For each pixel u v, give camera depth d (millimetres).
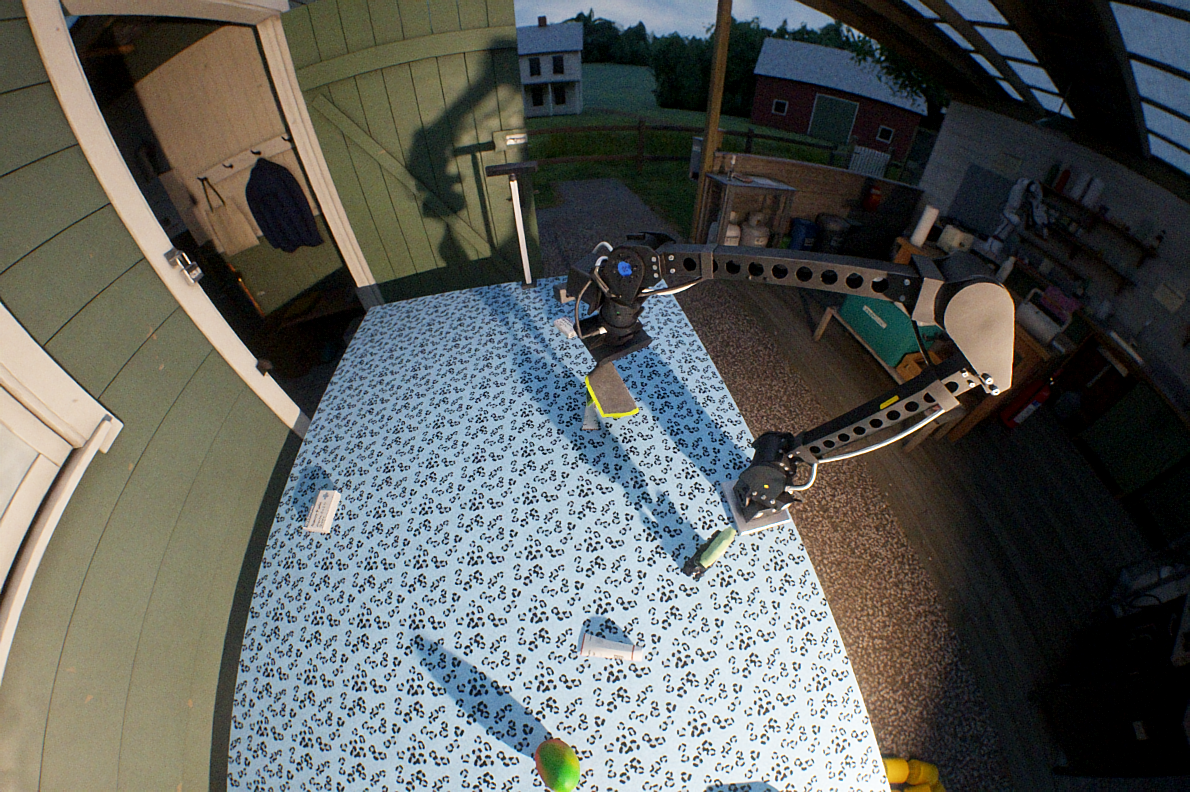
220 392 582
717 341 2246
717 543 488
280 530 600
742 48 27340
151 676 233
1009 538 1145
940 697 771
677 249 386
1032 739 486
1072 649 650
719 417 818
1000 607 933
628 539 624
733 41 26675
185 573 392
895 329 1561
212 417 550
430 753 361
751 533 620
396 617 510
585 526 643
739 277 358
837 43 22737
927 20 1161
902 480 1475
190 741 238
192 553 423
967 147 2135
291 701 372
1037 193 1326
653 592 555
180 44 585
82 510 210
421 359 986
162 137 873
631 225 3718
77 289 214
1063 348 978
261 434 711
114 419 294
